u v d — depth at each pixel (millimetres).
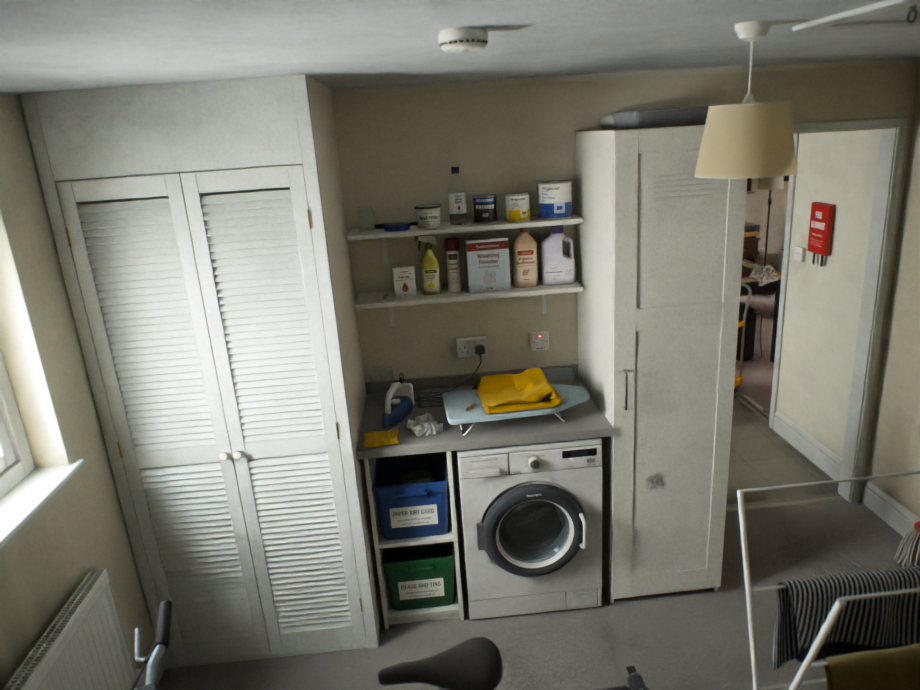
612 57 2238
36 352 2095
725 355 2661
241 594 2717
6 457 2086
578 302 3151
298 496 2602
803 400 4180
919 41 2260
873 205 3261
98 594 2163
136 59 1538
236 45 1438
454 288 2974
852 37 2028
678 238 2505
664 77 2907
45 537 2050
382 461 3149
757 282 5561
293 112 2170
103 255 2268
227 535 2622
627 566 2929
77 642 2017
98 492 2395
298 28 1280
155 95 2120
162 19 1098
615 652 2728
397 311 3126
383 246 3024
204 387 2439
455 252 2928
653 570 2953
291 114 2171
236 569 2672
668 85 2918
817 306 3945
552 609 2962
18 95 2093
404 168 2934
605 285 2651
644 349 2630
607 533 2954
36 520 2011
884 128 3054
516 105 2893
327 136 2573
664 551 2927
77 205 2210
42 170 2158
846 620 1568
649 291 2559
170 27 1174
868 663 1323
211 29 1224
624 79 2896
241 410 2480
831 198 3719
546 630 2874
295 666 2760
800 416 4230
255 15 1122
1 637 1803
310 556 2682
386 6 1123
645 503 2844
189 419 2463
